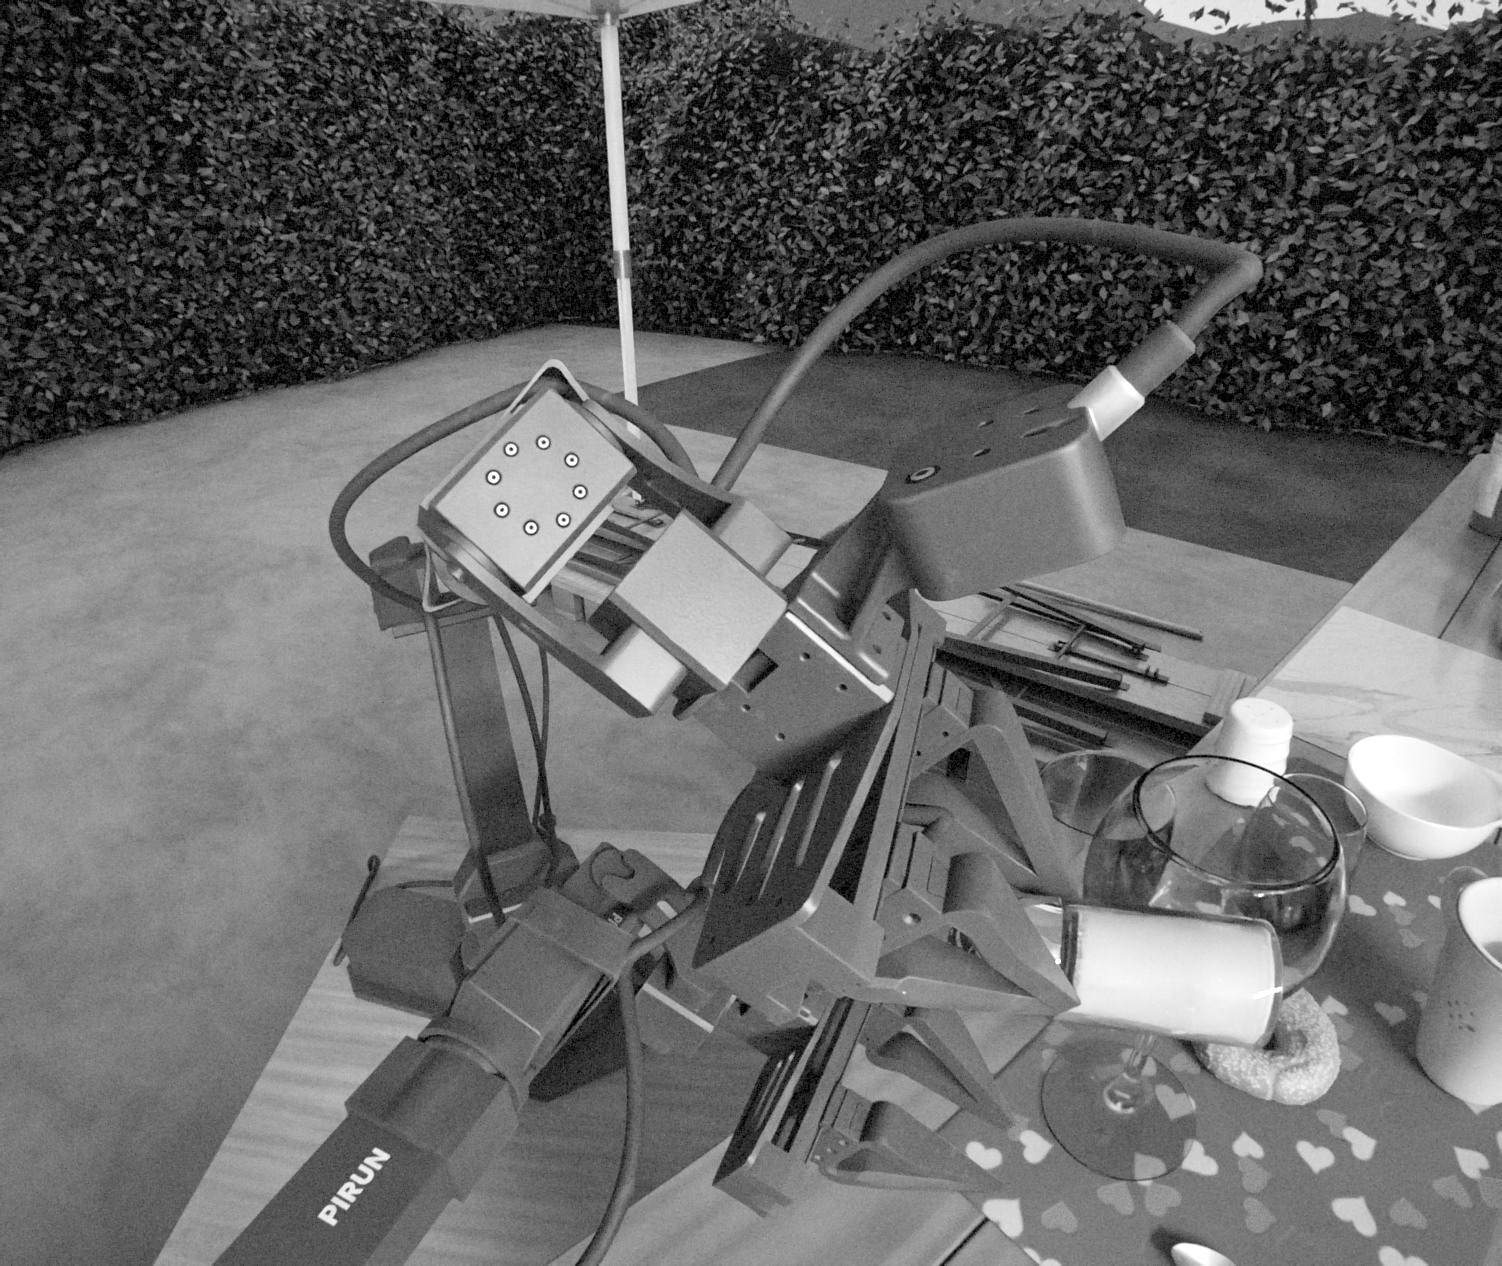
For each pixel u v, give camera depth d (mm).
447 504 204
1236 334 4357
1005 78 4814
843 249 5880
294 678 2321
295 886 1593
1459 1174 369
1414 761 624
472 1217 542
